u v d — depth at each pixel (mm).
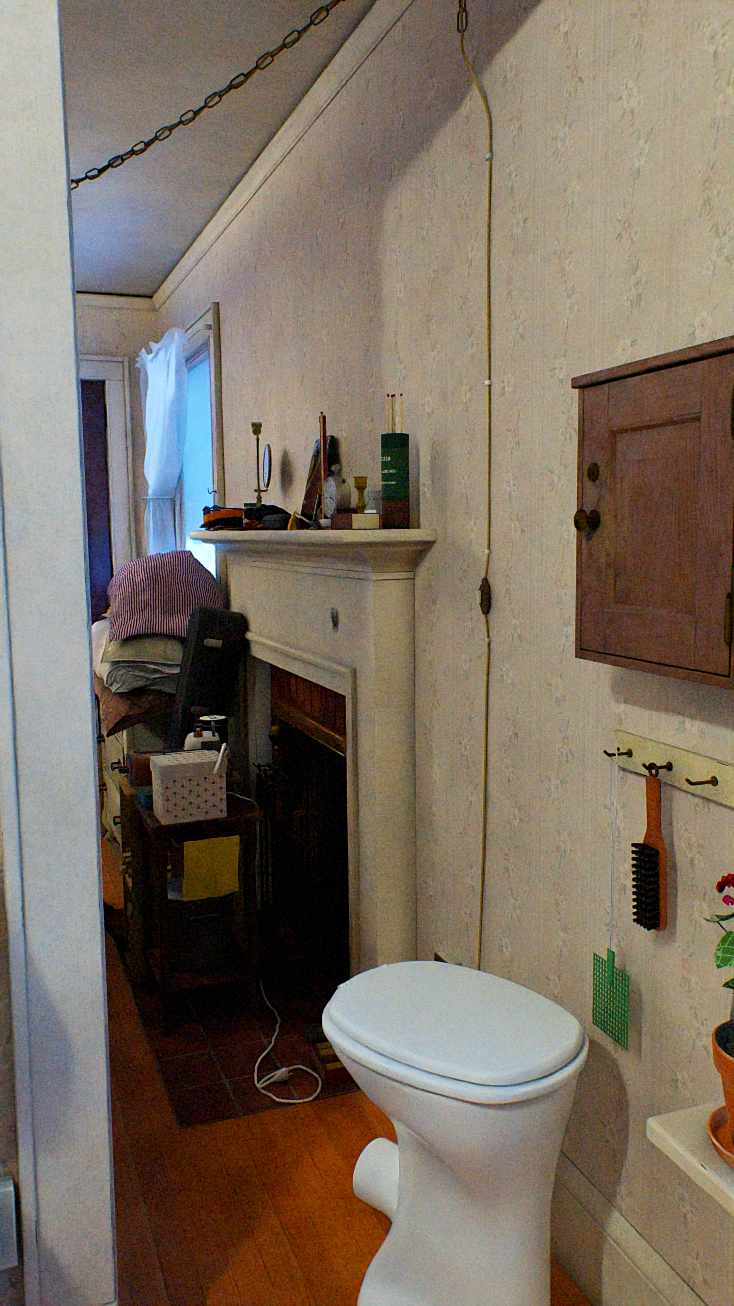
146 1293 1778
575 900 1754
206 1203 2008
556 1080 1443
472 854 2119
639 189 1491
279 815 2850
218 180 3462
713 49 1336
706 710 1411
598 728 1660
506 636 1933
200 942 2729
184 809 2589
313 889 3281
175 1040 2635
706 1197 1472
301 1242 1896
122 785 2992
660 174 1446
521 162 1795
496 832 2014
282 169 3087
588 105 1600
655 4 1440
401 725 2348
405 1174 1628
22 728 1371
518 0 1778
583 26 1602
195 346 4246
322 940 2976
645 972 1577
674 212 1422
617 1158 1679
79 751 1400
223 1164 2129
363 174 2484
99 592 5204
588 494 1450
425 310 2194
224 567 4038
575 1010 1774
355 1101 2353
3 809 1367
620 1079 1658
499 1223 1508
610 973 1586
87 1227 1475
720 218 1338
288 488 3206
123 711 3456
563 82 1661
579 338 1654
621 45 1515
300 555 2723
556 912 1816
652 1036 1570
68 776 1398
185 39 2478
